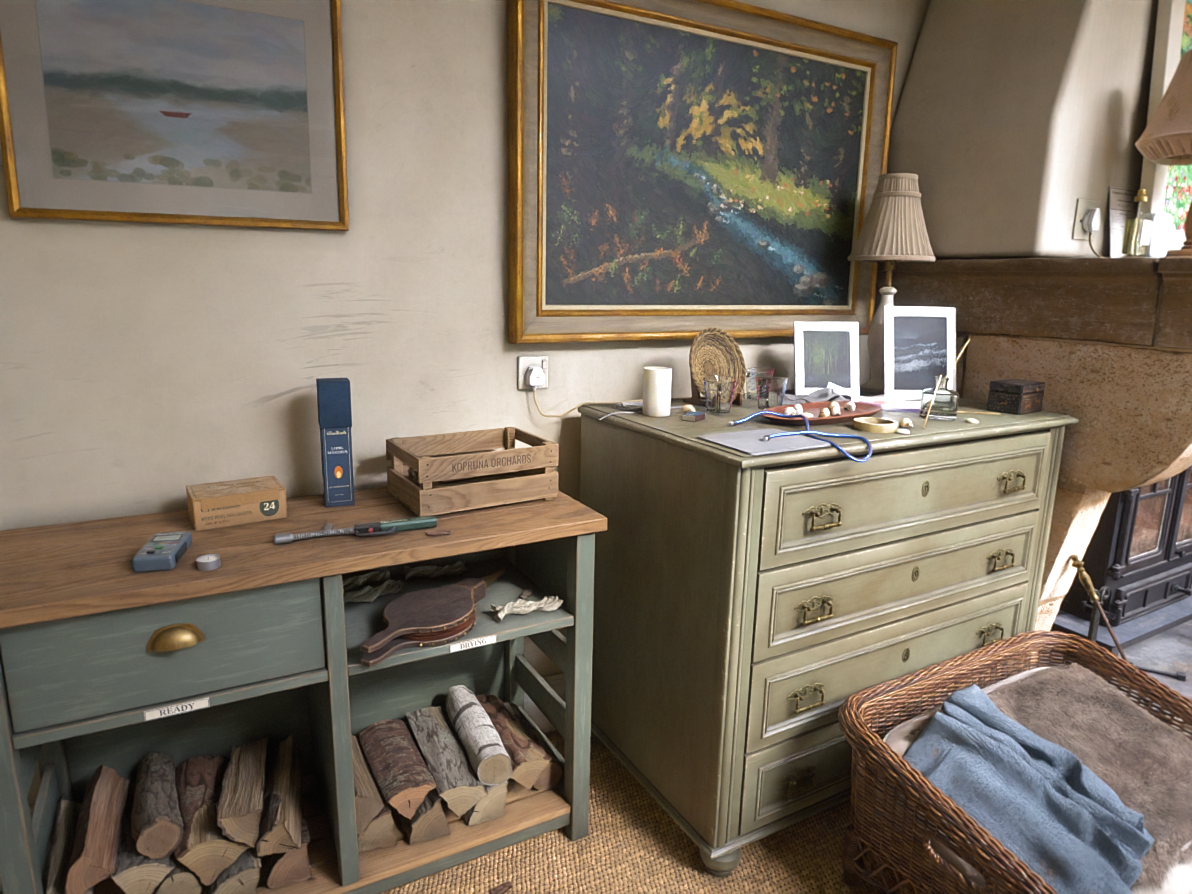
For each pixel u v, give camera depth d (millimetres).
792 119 2176
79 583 1197
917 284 2348
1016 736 1485
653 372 1790
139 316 1499
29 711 1161
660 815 1828
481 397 1890
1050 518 1991
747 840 1630
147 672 1234
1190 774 1495
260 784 1517
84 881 1298
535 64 1764
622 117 1912
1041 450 1899
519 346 1914
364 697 1849
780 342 2339
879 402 2096
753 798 1612
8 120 1326
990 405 1988
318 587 1348
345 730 1413
